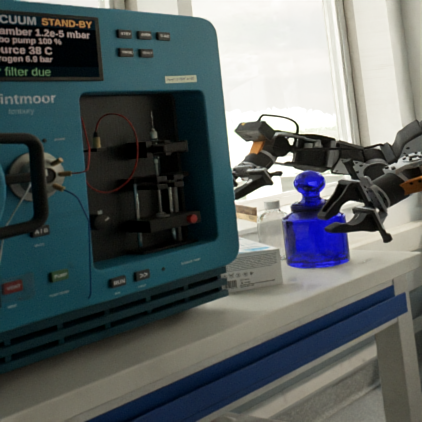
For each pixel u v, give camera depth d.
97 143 0.994
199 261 1.069
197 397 0.939
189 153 1.139
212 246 1.094
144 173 1.089
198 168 1.129
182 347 0.939
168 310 1.034
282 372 1.072
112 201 1.036
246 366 1.021
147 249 1.044
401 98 3.313
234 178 1.600
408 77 3.394
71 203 0.915
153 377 0.895
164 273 1.014
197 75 1.124
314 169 1.676
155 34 1.069
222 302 1.157
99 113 1.042
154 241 1.085
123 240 1.041
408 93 3.371
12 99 0.873
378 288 1.349
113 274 0.948
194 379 0.968
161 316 1.023
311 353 1.130
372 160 1.694
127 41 1.026
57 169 0.882
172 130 1.146
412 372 1.396
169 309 1.036
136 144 1.063
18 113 0.876
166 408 0.898
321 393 2.547
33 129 0.889
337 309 1.238
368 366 2.791
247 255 1.240
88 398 0.820
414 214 3.245
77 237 0.914
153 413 0.881
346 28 3.427
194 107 1.137
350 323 1.222
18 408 0.767
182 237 1.129
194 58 1.125
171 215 1.068
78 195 0.925
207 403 0.950
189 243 1.094
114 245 1.028
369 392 2.726
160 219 1.040
